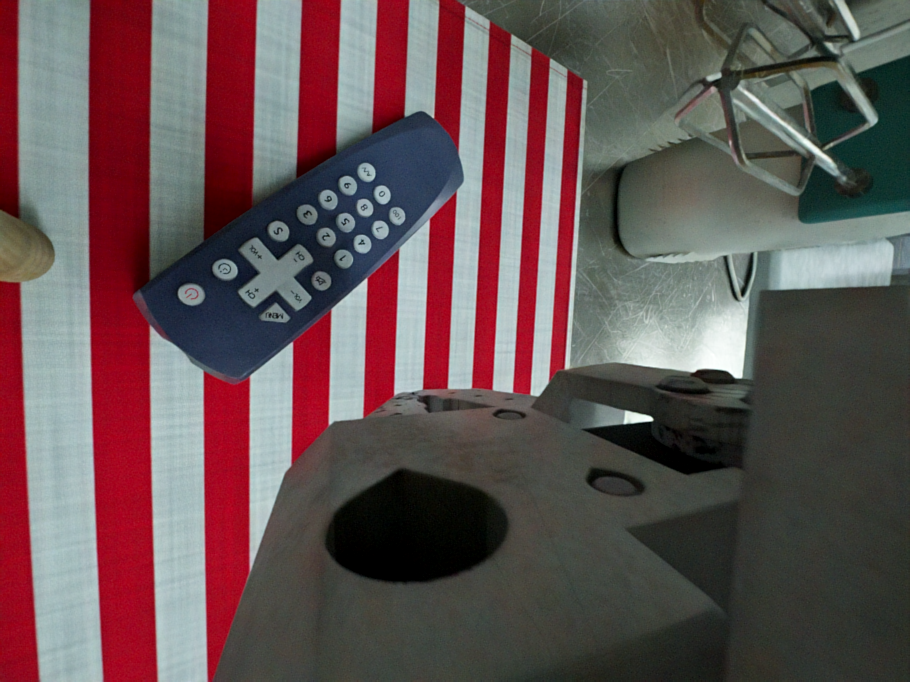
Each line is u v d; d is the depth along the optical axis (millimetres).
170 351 147
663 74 326
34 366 125
